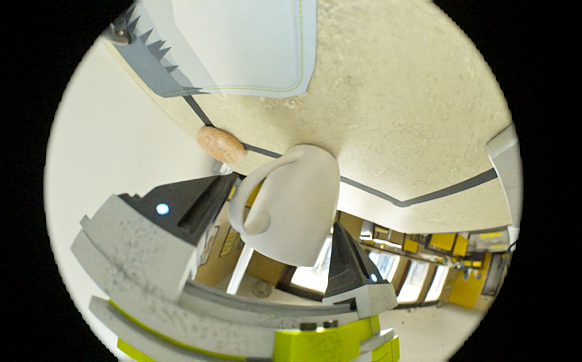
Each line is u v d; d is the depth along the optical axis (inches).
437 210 4.57
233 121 5.37
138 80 3.02
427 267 111.38
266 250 3.61
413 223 8.14
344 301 2.57
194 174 11.35
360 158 4.53
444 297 81.39
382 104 2.22
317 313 1.98
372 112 2.57
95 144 2.28
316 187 4.07
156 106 5.32
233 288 10.67
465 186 2.11
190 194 2.16
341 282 3.03
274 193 4.18
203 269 63.54
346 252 3.48
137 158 5.43
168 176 8.48
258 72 2.56
